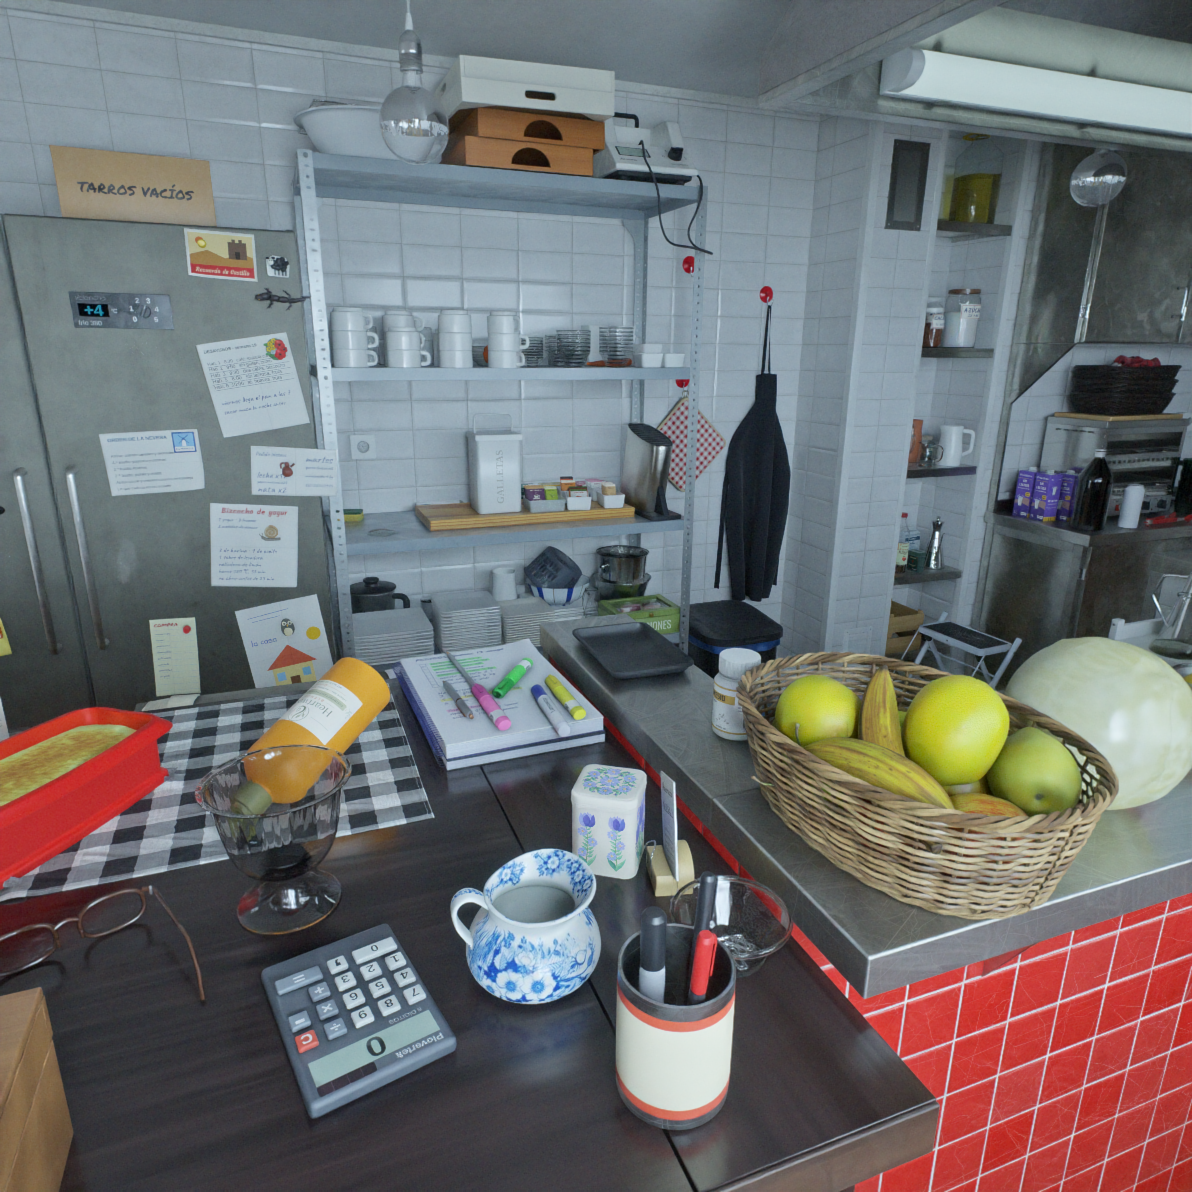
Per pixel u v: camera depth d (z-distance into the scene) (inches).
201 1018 24.50
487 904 24.97
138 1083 22.36
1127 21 45.29
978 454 137.44
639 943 22.49
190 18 92.10
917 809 24.17
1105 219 117.11
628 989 20.55
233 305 78.15
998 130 67.47
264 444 82.49
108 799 34.56
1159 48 68.55
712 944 19.50
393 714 44.57
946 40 62.91
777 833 30.22
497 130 88.71
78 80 91.12
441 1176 19.91
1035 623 134.31
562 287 116.62
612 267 118.45
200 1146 20.63
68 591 79.86
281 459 83.42
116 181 78.88
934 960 25.27
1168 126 71.91
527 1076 22.63
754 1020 24.57
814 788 27.59
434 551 120.48
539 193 104.91
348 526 105.89
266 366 80.58
